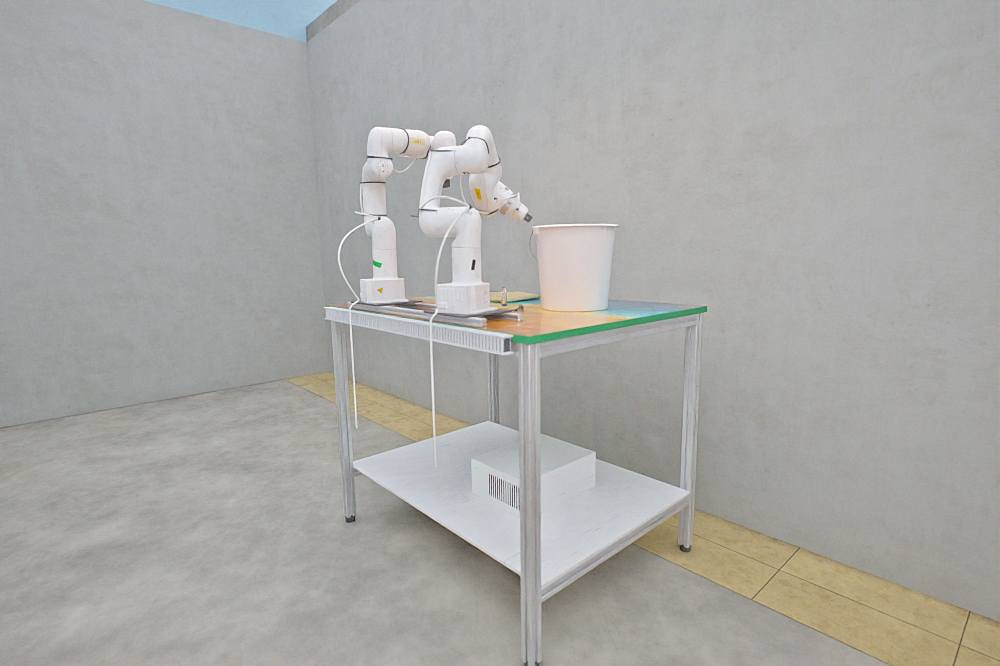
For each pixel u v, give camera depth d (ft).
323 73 13.591
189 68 12.382
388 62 11.260
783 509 6.112
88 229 11.429
